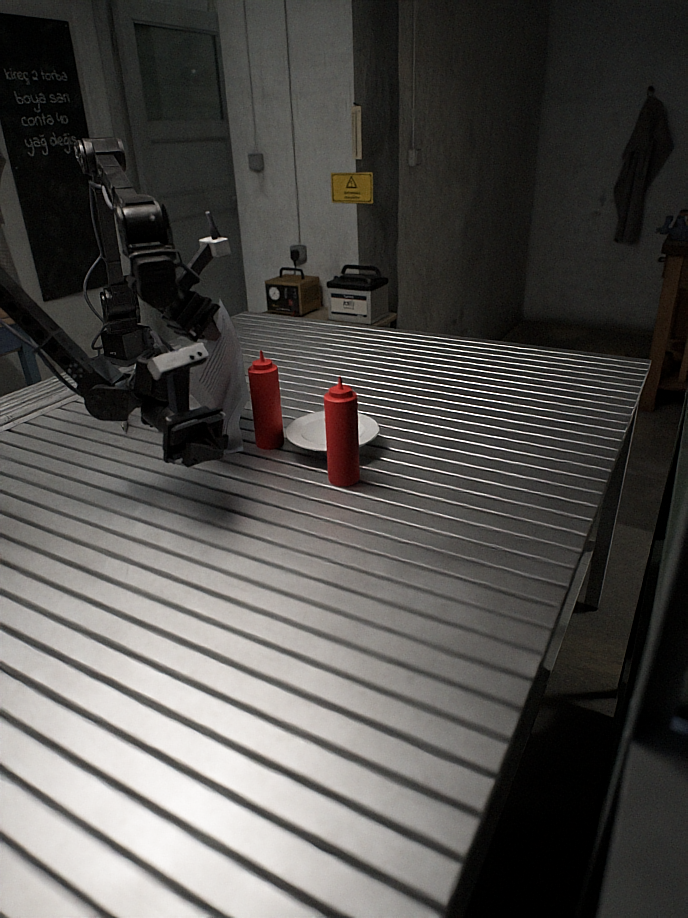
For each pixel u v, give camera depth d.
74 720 0.659
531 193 4.413
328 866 0.518
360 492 1.060
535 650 0.731
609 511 1.781
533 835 1.333
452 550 0.906
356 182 2.636
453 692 0.677
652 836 0.469
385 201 2.908
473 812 0.563
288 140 2.707
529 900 1.218
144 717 0.661
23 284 3.026
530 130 4.093
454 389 1.461
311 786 0.595
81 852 0.534
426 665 0.713
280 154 2.753
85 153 1.253
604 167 4.197
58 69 2.937
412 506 1.015
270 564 0.900
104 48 3.123
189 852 0.532
